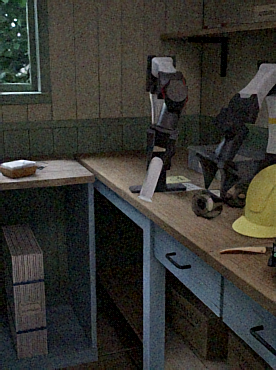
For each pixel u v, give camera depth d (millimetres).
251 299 1114
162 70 1453
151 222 1632
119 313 2676
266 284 1046
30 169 2019
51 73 2377
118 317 2634
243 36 2249
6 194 2432
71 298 2593
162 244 1581
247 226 1362
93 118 2498
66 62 2390
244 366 1633
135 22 2464
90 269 2154
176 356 1865
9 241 2221
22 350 2159
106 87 2485
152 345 1740
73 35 2375
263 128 2153
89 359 2240
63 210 2549
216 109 2532
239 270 1116
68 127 2458
